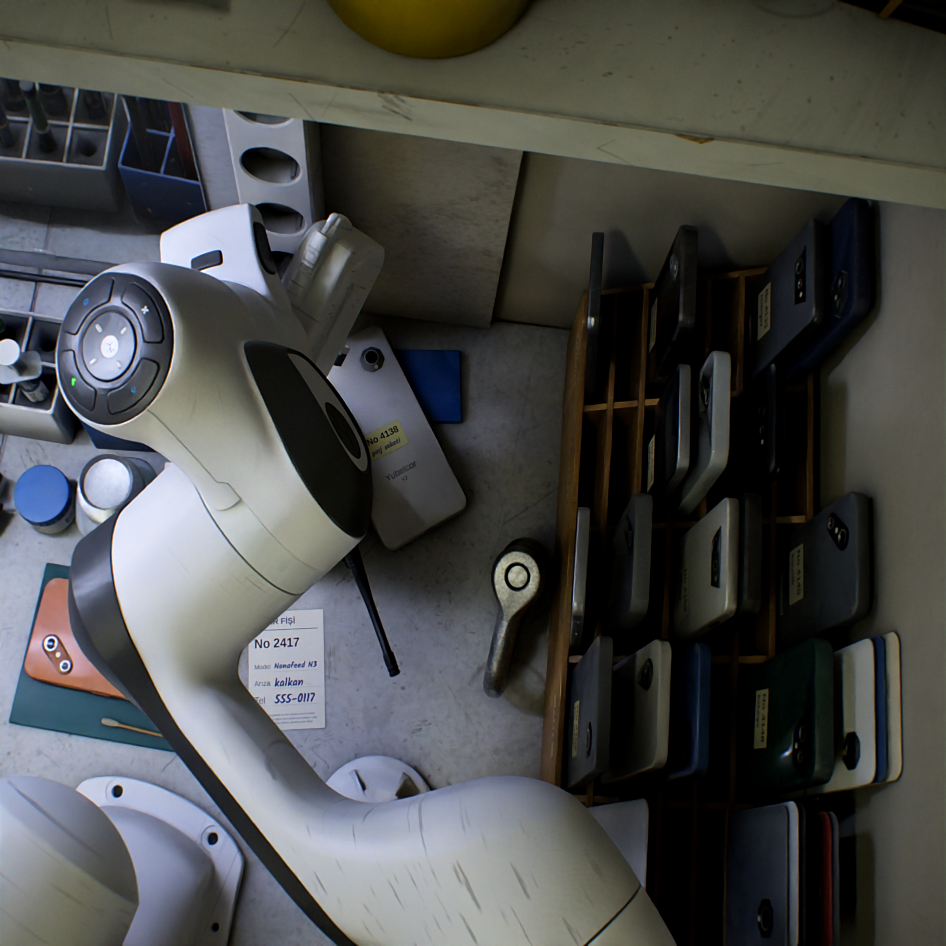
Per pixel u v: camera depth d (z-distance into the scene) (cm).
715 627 81.3
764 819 72.5
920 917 62.8
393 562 98.1
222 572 61.6
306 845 60.4
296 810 61.4
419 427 100.0
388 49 38.2
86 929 54.6
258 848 61.5
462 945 55.9
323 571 64.2
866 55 39.6
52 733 92.5
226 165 86.0
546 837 56.8
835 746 73.2
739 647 88.1
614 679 85.1
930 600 65.6
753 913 72.2
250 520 60.8
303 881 60.6
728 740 81.3
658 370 88.4
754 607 75.3
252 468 60.2
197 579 61.7
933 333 68.9
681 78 38.9
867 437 77.5
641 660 79.8
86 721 92.6
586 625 92.0
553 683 91.1
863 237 78.4
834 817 69.4
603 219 89.2
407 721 94.5
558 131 38.8
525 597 89.2
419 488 98.5
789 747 73.5
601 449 93.3
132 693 63.1
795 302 82.7
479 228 89.9
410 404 100.5
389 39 37.7
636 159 39.7
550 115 38.2
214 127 82.0
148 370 58.1
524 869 55.8
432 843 57.4
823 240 81.5
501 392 103.0
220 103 39.5
